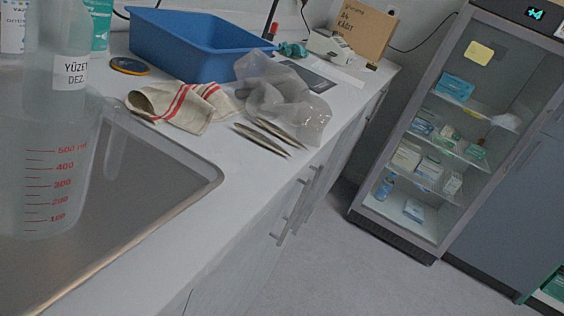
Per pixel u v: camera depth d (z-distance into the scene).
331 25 2.440
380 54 2.016
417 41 2.276
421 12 2.217
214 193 0.480
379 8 2.297
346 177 2.735
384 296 1.794
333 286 1.723
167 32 0.712
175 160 0.502
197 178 0.490
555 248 1.947
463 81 1.872
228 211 0.459
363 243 2.113
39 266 0.302
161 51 0.752
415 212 2.234
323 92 1.102
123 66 0.704
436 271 2.145
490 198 1.993
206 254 0.385
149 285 0.328
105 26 0.678
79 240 0.339
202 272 0.377
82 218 0.362
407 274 2.016
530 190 1.904
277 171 0.591
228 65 0.807
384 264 2.016
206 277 0.494
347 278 1.807
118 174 0.438
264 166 0.589
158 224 0.363
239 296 0.920
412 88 2.375
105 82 0.632
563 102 1.729
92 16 0.647
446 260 2.269
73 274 0.284
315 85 1.128
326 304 1.611
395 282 1.918
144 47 0.769
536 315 2.138
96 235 0.351
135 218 0.388
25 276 0.291
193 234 0.403
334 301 1.643
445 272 2.171
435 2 2.172
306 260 1.808
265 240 0.832
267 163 0.601
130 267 0.337
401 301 1.809
